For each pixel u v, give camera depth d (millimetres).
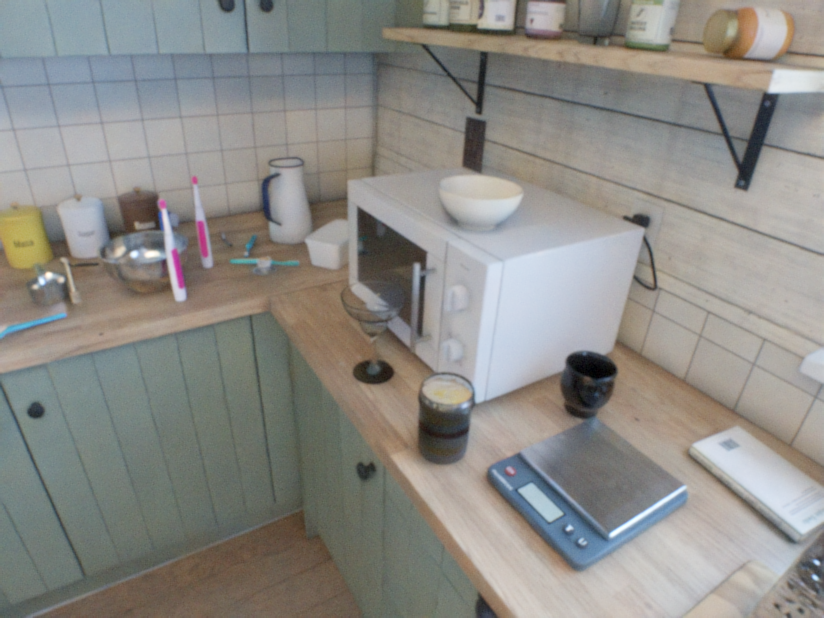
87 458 1273
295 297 1298
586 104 1130
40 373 1128
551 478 780
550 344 986
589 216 1027
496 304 859
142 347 1226
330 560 1684
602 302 1016
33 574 1332
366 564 1242
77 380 1178
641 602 646
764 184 853
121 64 1428
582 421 943
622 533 713
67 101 1400
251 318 1348
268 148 1747
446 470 829
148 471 1381
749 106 844
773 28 712
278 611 1528
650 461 817
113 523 1394
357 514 1210
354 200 1165
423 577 955
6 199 1423
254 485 1599
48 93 1369
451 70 1479
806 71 630
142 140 1540
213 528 1676
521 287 871
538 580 669
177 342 1267
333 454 1263
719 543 725
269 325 1381
